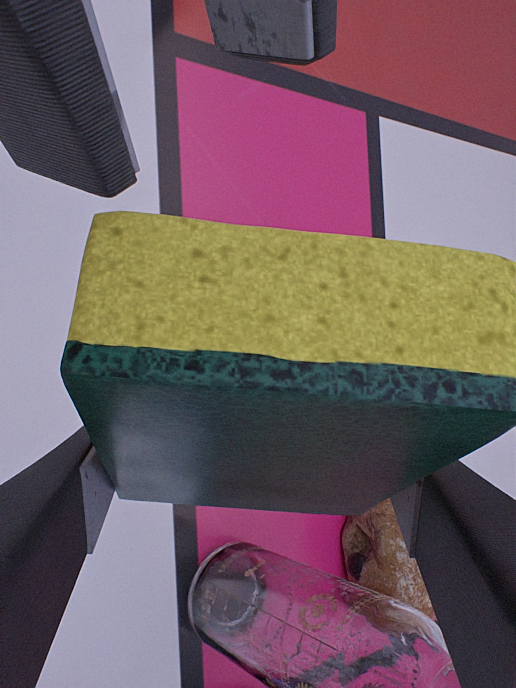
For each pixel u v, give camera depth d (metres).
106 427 0.084
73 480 0.105
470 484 0.102
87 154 0.052
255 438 0.085
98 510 0.118
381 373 0.071
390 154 0.439
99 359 0.067
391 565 0.362
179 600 0.320
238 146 0.357
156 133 0.325
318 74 0.399
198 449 0.092
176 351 0.069
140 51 0.321
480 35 0.516
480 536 0.087
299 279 0.075
